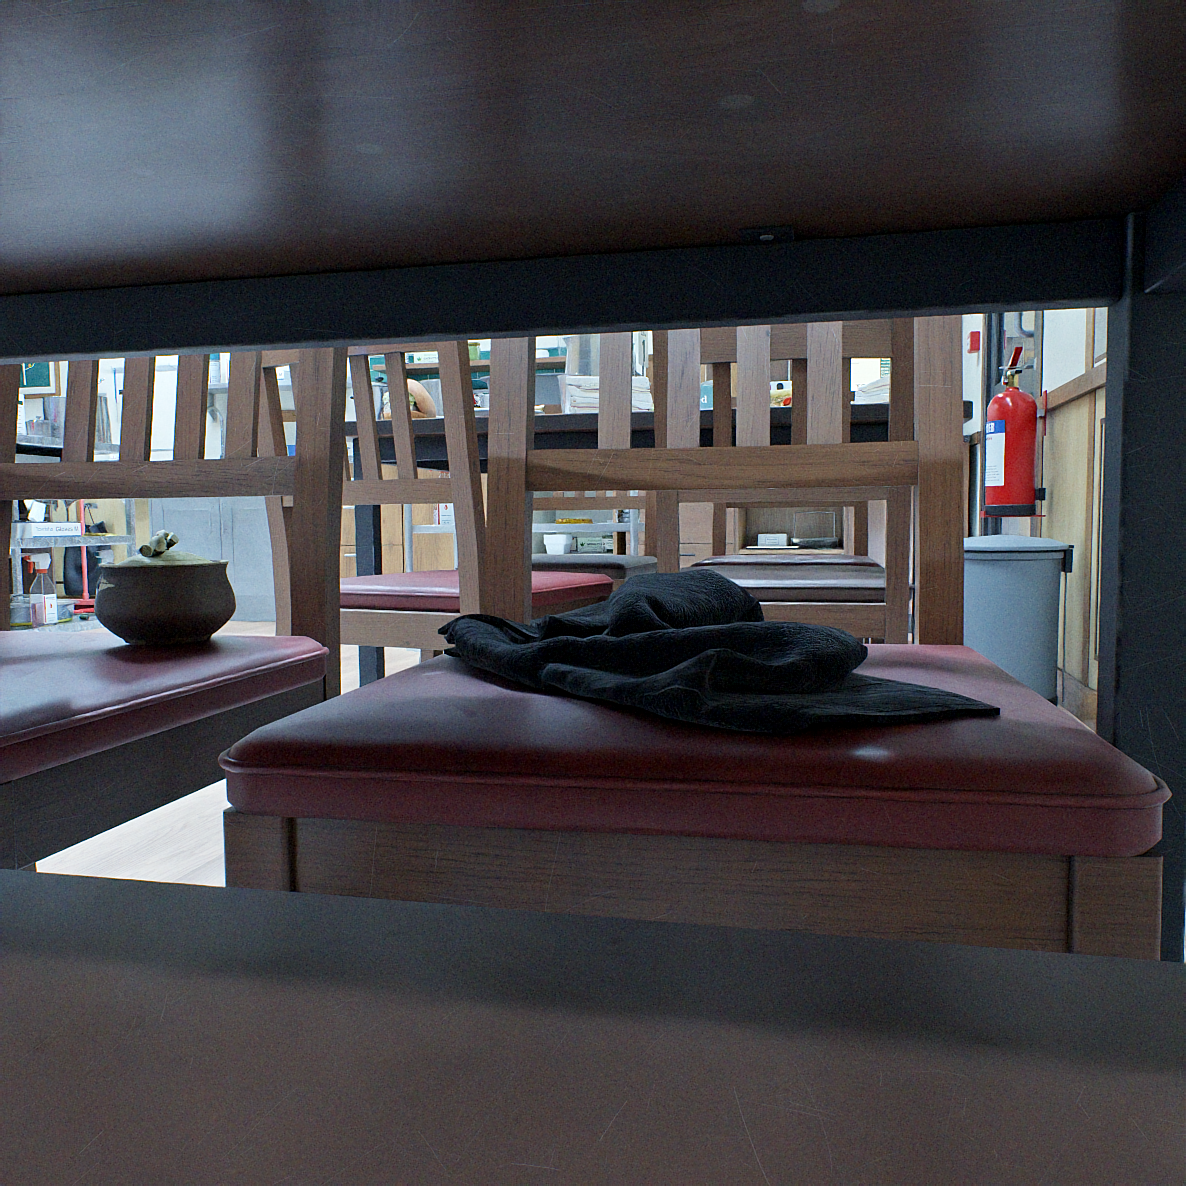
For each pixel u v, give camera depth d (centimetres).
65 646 79.4
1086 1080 16.5
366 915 25.0
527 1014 18.9
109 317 68.4
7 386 99.2
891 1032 18.3
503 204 51.4
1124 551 54.8
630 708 49.7
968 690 54.9
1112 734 55.9
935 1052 17.5
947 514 79.2
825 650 51.2
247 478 93.2
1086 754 41.3
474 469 141.4
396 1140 15.5
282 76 36.4
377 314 64.1
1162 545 54.4
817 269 58.0
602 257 60.7
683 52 34.8
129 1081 17.1
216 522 555.3
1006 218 54.7
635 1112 16.0
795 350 149.4
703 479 85.7
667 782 42.2
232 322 66.4
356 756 45.5
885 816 40.9
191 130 41.3
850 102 39.2
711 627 54.6
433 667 66.6
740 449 84.9
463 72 36.2
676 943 23.2
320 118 40.2
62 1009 19.5
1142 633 54.9
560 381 201.4
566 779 43.0
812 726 46.0
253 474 93.0
